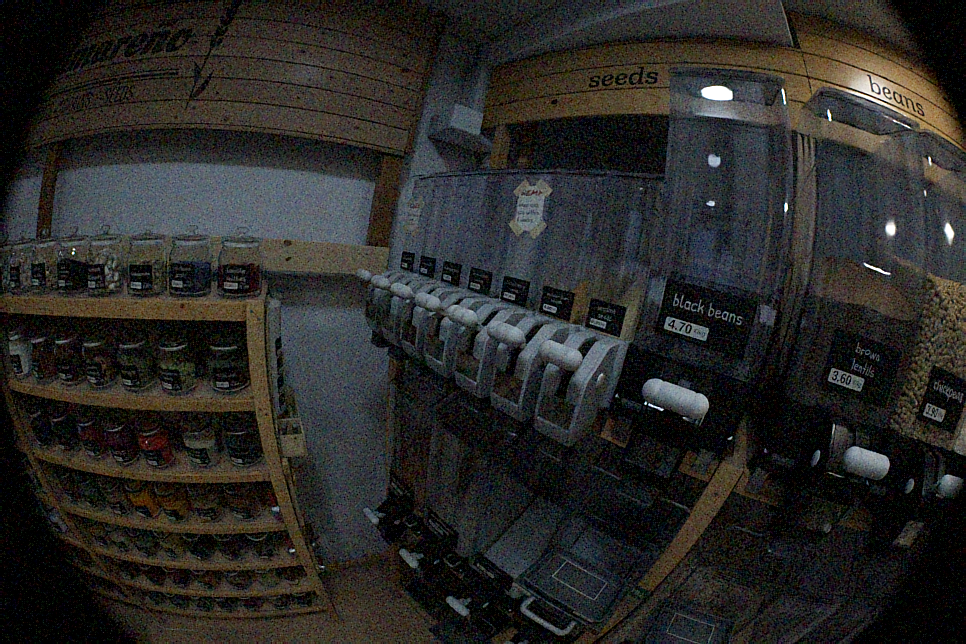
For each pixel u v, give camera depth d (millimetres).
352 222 995
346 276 1031
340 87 727
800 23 276
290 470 774
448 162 1144
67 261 232
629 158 1454
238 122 581
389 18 714
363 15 662
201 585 506
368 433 1227
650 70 620
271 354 705
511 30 885
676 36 546
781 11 248
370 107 805
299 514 763
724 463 348
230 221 736
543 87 847
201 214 665
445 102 1057
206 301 522
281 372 755
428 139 1068
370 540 1361
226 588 580
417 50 817
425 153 1079
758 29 355
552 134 1251
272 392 709
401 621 1025
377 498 1330
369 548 1369
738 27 391
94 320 417
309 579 786
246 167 720
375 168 987
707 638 220
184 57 371
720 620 244
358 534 1304
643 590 397
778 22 288
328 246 855
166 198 566
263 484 857
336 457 1153
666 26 521
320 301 994
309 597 854
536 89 864
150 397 440
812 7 206
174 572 431
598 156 1465
